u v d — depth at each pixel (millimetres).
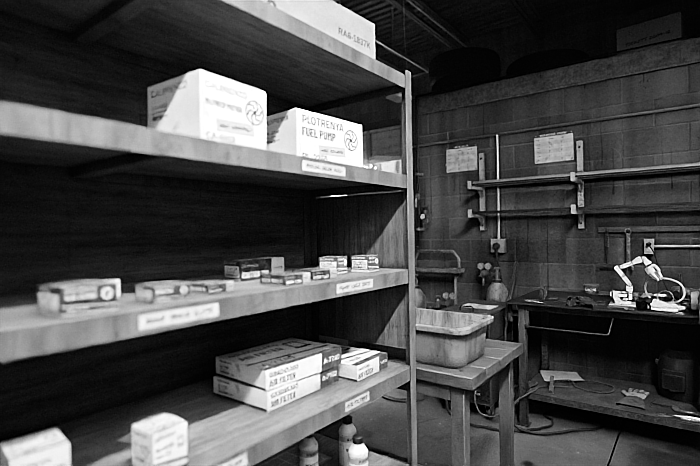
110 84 1244
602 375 3460
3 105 643
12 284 1056
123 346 1262
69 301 748
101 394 1212
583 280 3538
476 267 4075
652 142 3251
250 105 1137
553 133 3662
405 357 1715
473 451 2735
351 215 1754
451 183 4216
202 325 1468
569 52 3784
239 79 1528
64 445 750
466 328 1575
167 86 1081
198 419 1146
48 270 1116
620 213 3379
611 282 3419
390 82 1585
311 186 1720
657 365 2968
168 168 1199
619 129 3378
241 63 1385
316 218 1863
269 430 1076
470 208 4107
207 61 1363
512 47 7093
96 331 741
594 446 2762
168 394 1331
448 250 4124
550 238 3689
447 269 3969
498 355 1763
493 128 3968
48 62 1122
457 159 4175
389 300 1651
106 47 1229
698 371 2825
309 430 1148
